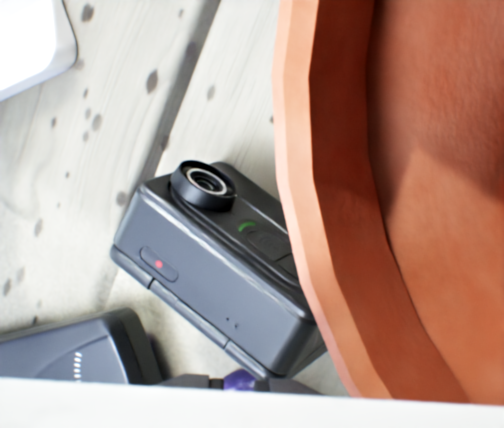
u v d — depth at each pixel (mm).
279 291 267
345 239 158
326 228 153
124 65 335
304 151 151
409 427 67
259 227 290
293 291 269
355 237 161
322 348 295
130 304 354
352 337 153
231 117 319
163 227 279
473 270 177
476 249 179
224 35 314
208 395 71
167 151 334
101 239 354
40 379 340
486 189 186
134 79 334
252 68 312
